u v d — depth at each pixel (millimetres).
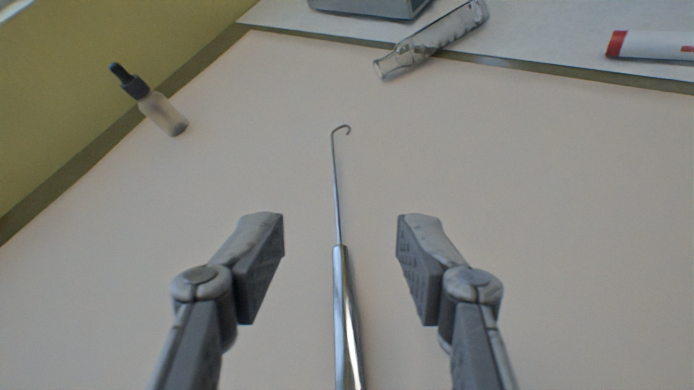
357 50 364
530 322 162
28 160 435
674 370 134
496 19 308
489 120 243
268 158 308
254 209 276
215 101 409
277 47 438
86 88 449
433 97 278
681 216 165
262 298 83
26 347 276
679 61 216
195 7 506
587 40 254
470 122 249
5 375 266
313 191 264
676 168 179
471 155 231
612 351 145
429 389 161
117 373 229
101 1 426
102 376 232
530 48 271
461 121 252
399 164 249
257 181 295
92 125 470
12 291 329
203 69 482
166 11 481
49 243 356
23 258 357
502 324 166
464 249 194
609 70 231
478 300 61
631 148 194
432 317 74
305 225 247
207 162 339
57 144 450
